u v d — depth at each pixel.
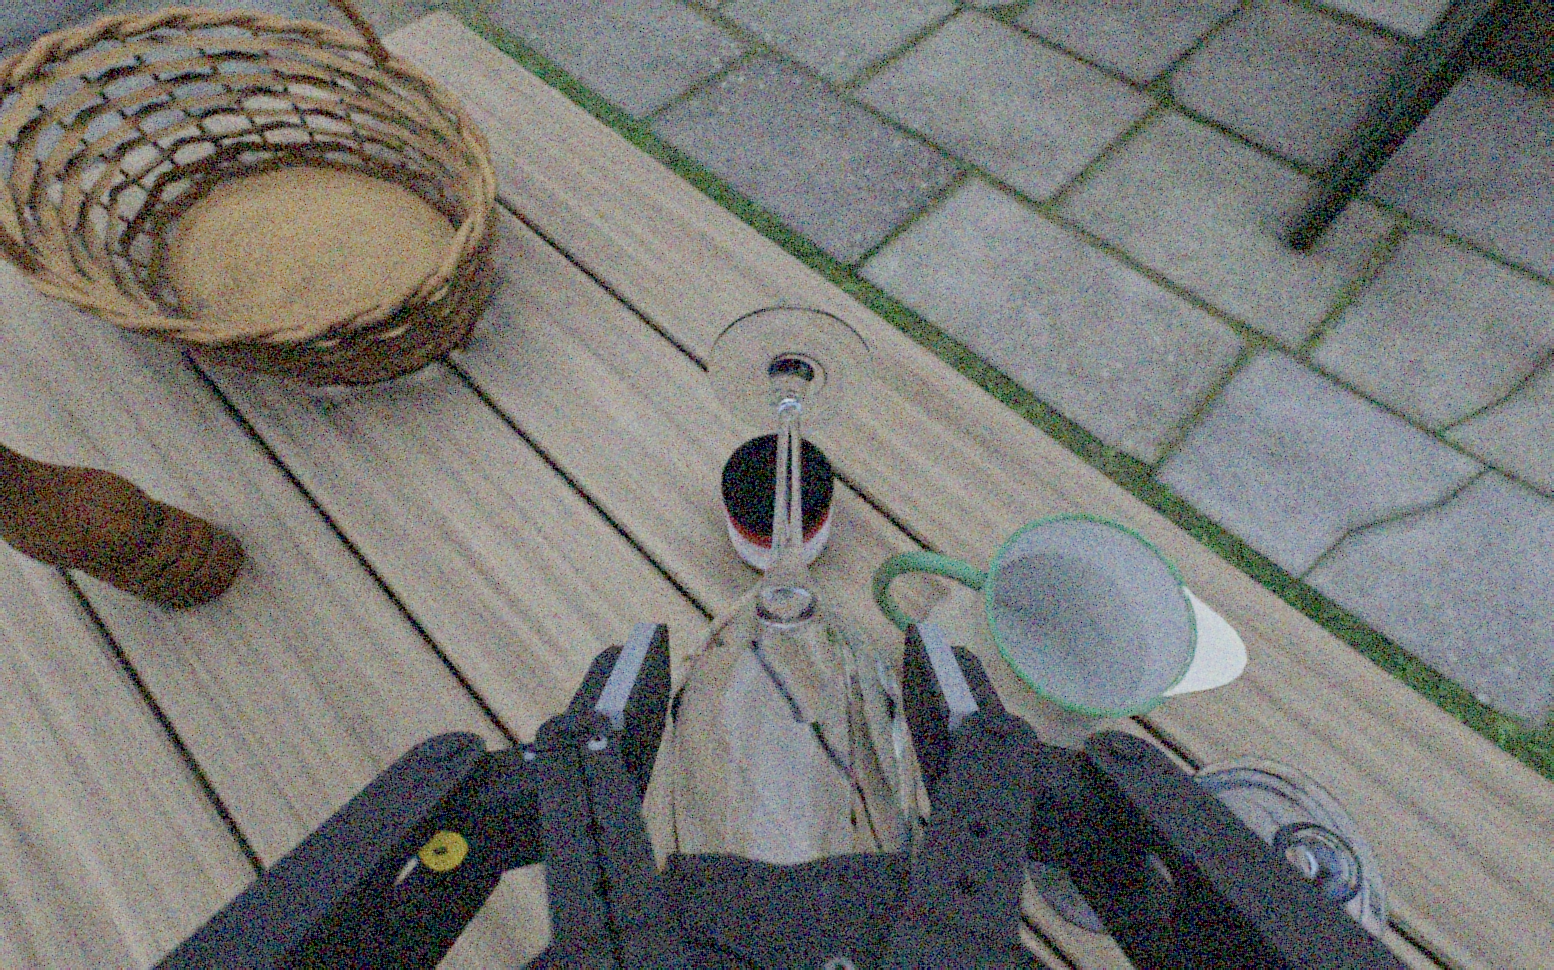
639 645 0.142
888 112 1.821
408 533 0.470
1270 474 1.338
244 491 0.484
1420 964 0.365
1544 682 1.165
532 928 0.368
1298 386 1.432
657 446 0.502
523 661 0.431
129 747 0.408
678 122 1.799
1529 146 1.756
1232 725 0.416
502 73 0.695
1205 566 0.462
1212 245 1.611
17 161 0.500
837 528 0.473
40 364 0.530
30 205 0.496
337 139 0.649
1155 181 1.708
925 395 0.523
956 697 0.124
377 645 0.435
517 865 0.109
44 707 0.419
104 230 0.593
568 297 0.564
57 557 0.369
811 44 1.954
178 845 0.386
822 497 0.395
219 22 0.548
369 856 0.087
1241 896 0.082
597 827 0.086
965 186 1.699
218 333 0.407
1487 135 1.776
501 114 0.667
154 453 0.497
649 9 2.025
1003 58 1.927
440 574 0.457
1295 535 1.280
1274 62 1.915
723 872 0.087
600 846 0.082
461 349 0.540
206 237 0.578
